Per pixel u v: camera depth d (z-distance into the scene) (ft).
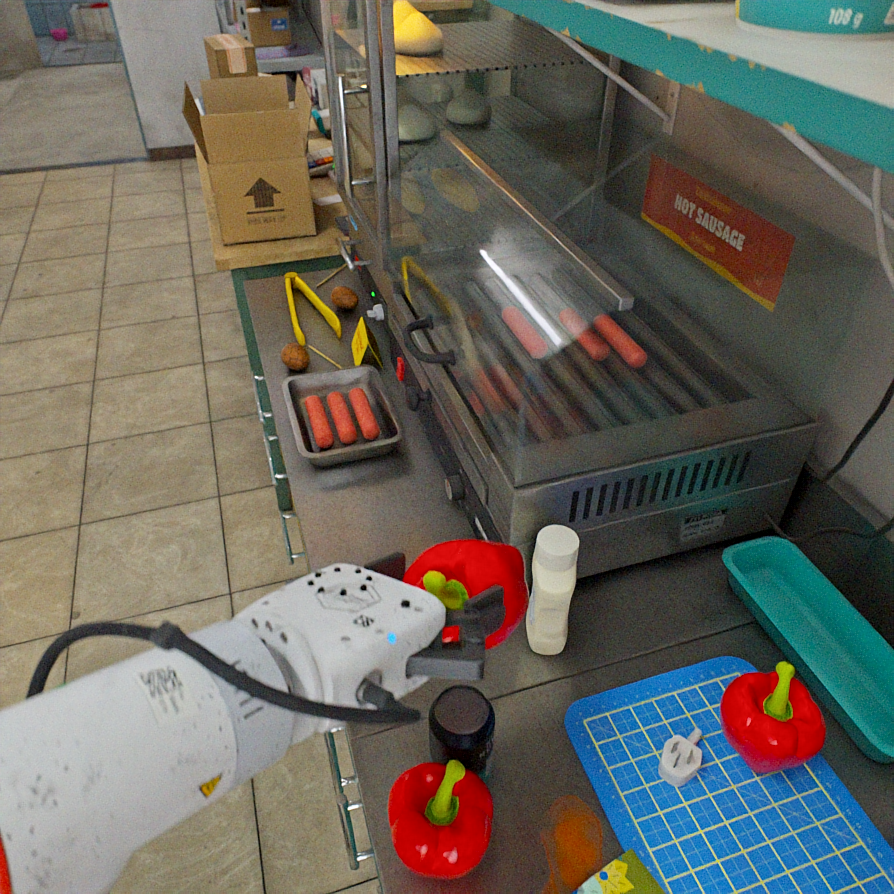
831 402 2.768
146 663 1.115
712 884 1.986
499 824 2.121
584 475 2.432
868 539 2.596
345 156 3.320
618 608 2.729
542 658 2.559
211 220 5.986
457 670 1.382
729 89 1.318
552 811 2.149
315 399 3.622
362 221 4.020
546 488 2.405
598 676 2.503
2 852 0.856
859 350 2.593
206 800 1.105
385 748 2.302
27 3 25.539
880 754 2.199
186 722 1.061
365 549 2.963
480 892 1.982
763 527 2.953
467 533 3.032
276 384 3.891
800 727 2.071
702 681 2.474
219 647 1.179
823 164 2.007
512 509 2.418
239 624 1.250
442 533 3.032
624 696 2.431
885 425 2.549
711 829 2.098
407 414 3.679
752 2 1.448
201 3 14.059
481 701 2.061
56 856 0.904
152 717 1.035
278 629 1.285
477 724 2.005
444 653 1.402
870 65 1.240
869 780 2.220
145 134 15.116
